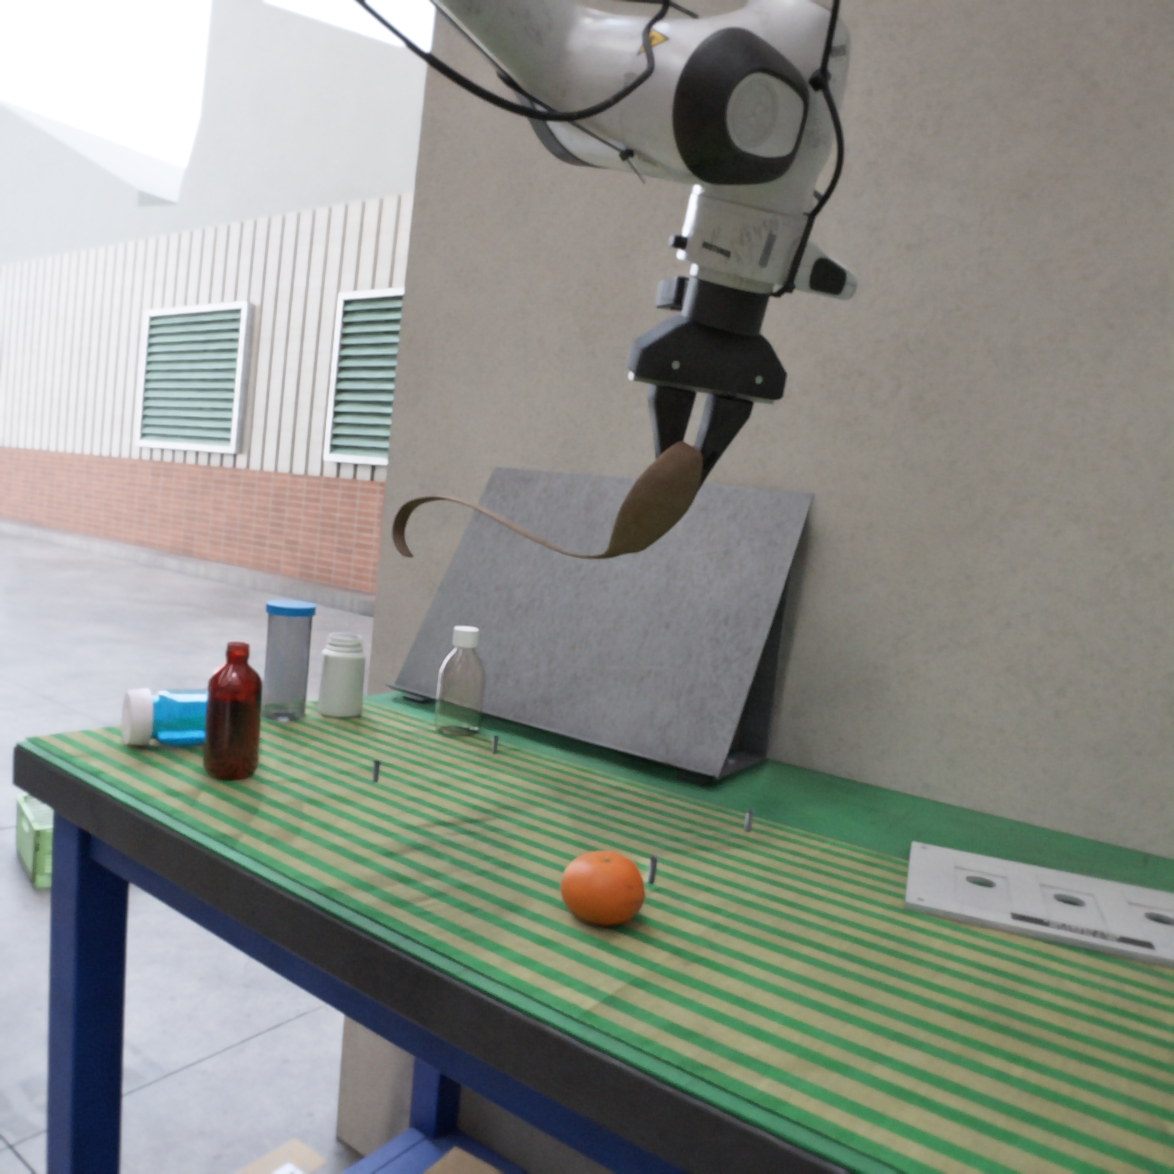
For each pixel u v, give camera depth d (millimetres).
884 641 945
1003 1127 391
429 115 1302
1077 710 840
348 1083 1436
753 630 932
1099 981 541
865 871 694
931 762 918
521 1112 502
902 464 931
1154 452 801
